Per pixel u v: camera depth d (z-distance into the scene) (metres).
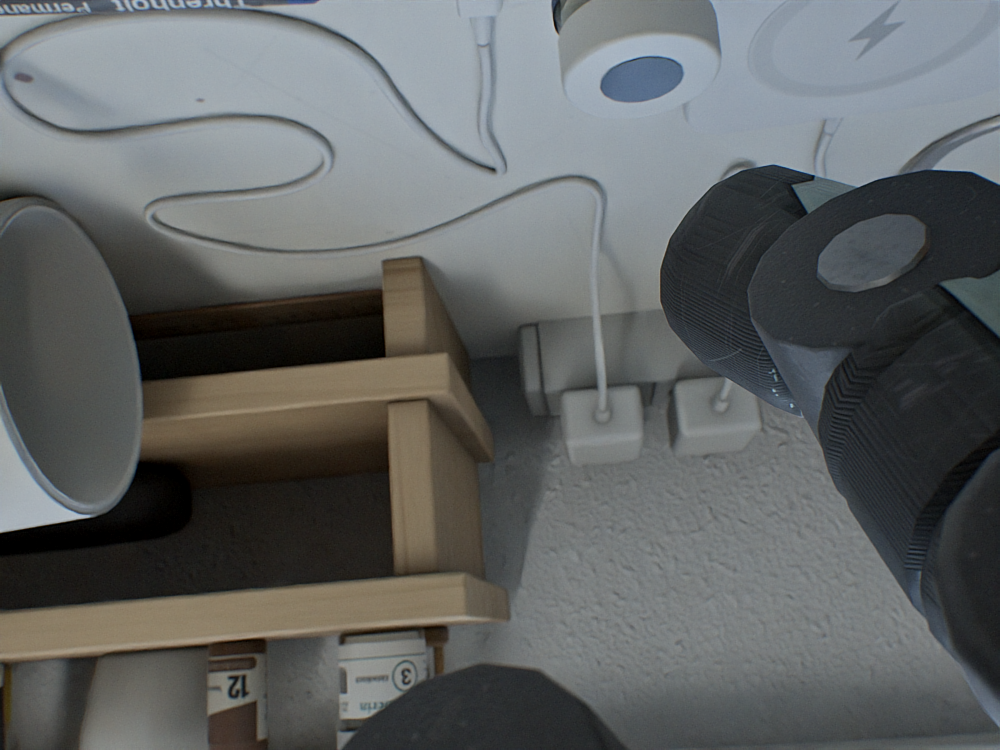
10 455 0.311
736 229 0.109
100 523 0.480
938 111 0.346
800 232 0.102
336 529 0.603
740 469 0.585
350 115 0.318
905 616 0.557
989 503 0.065
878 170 0.388
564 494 0.593
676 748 0.554
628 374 0.529
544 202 0.392
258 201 0.374
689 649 0.565
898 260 0.090
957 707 0.544
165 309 0.481
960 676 0.548
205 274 0.441
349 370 0.418
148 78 0.291
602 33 0.205
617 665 0.567
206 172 0.349
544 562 0.585
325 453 0.519
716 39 0.210
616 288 0.498
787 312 0.094
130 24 0.267
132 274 0.435
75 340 0.408
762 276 0.100
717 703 0.557
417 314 0.430
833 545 0.570
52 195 0.358
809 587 0.566
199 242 0.399
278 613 0.394
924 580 0.074
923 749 0.505
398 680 0.417
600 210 0.389
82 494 0.374
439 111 0.320
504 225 0.411
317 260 0.434
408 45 0.284
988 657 0.059
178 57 0.282
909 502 0.076
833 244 0.096
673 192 0.393
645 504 0.586
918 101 0.318
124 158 0.336
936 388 0.077
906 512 0.076
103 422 0.404
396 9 0.268
